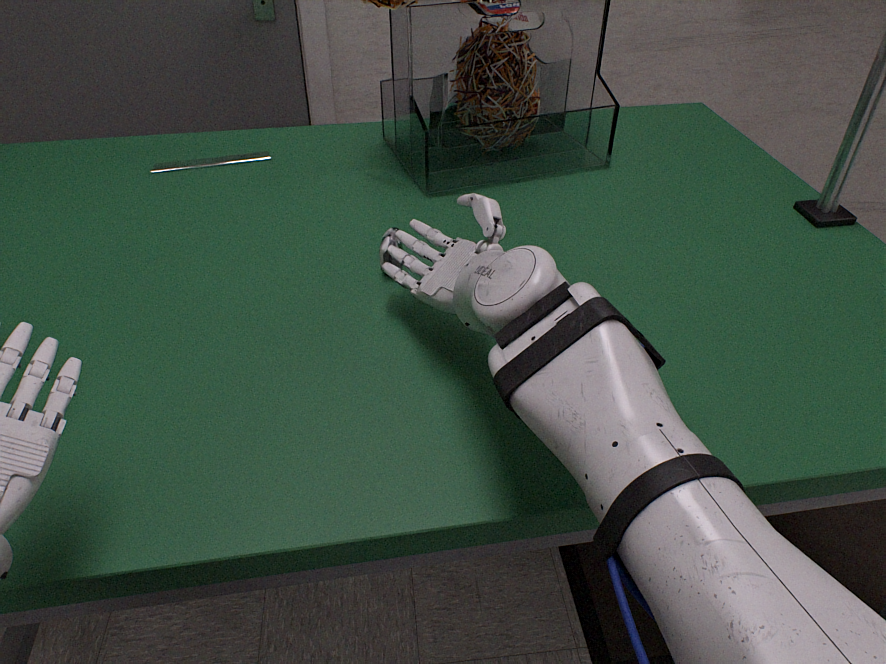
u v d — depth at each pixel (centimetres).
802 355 71.9
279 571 54.9
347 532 54.5
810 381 68.7
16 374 69.3
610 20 143.3
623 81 152.0
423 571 140.5
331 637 129.4
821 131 165.7
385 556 56.0
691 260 86.6
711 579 32.0
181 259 86.6
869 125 86.5
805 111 161.8
